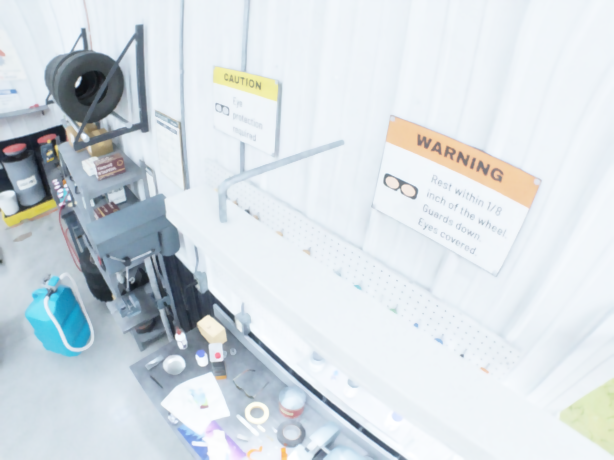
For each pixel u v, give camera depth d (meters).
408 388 0.394
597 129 0.449
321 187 1.005
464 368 0.419
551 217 0.567
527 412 0.355
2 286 2.926
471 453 0.338
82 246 3.383
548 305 0.626
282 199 1.158
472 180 0.651
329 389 1.170
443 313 0.809
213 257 0.622
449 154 0.667
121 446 1.932
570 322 0.595
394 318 0.491
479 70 0.561
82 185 1.694
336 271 1.019
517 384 0.746
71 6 2.322
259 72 0.994
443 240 0.757
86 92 1.946
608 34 0.400
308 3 0.760
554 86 0.471
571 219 0.535
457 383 0.399
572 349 0.603
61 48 3.258
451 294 0.817
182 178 1.622
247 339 1.788
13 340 2.443
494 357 0.735
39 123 4.002
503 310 0.719
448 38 0.574
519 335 0.704
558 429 0.335
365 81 0.759
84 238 2.897
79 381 2.278
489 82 0.559
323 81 0.825
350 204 0.950
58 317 2.193
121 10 1.577
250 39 0.961
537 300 0.626
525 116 0.535
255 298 0.561
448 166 0.679
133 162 2.122
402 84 0.678
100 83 1.776
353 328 0.471
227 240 0.607
